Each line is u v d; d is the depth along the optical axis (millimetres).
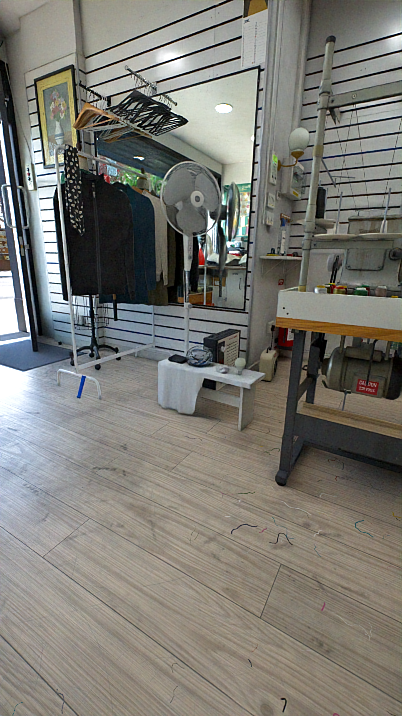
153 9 2236
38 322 3734
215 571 974
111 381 2443
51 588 913
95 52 2543
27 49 2800
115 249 2211
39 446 1586
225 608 872
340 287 1060
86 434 1703
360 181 2560
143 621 836
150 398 2163
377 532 1133
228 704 687
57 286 3313
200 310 2609
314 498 1286
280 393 2306
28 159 3228
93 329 2769
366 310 1007
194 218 2149
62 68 2609
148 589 916
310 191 1044
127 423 1828
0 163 3454
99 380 2456
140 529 1116
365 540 1099
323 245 1061
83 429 1752
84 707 677
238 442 1667
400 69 2282
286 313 1136
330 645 797
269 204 2309
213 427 1809
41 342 3490
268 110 2094
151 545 1055
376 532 1133
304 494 1306
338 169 2616
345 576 971
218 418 1914
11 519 1146
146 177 2467
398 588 941
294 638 808
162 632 813
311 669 749
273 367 2478
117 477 1376
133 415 1923
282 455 1363
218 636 808
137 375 2583
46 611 854
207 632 816
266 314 2724
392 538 1111
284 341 2939
